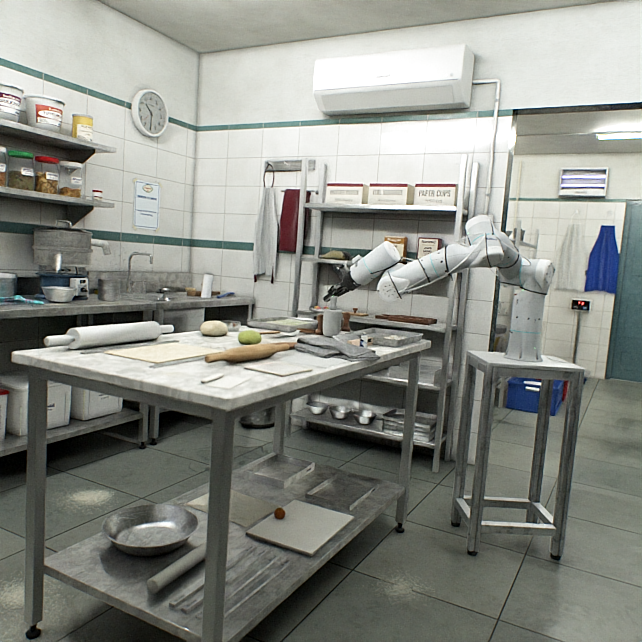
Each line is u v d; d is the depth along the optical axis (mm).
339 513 2234
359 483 2574
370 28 3683
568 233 7047
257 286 4271
